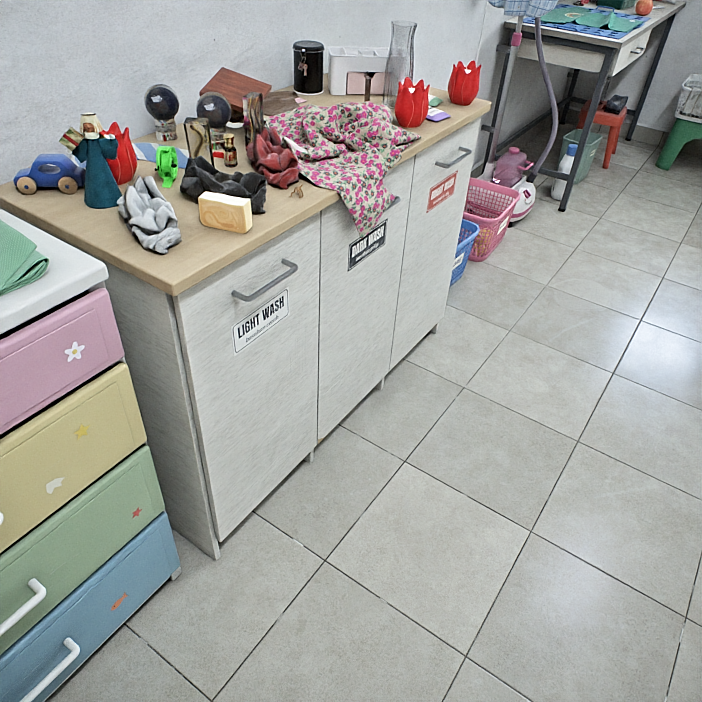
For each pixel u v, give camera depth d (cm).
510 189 272.2
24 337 79.6
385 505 163.1
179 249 98.2
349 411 177.1
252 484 143.4
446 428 186.4
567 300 245.1
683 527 162.5
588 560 153.3
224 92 133.6
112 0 118.3
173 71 137.0
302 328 132.9
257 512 159.3
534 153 368.9
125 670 127.3
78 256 87.8
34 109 114.2
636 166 361.0
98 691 123.9
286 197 115.0
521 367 210.9
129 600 126.3
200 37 139.4
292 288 122.6
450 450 179.5
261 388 128.6
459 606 142.1
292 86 169.3
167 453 129.4
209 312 103.2
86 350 89.0
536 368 210.9
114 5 119.1
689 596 147.0
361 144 129.4
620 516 164.2
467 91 159.5
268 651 131.9
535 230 290.9
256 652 131.6
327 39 177.8
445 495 166.7
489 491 168.5
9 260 81.9
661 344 225.4
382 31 199.8
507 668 131.7
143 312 102.3
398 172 141.2
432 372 206.5
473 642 135.7
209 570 145.9
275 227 106.4
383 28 199.6
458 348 217.3
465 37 252.1
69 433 92.8
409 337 195.0
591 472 175.7
